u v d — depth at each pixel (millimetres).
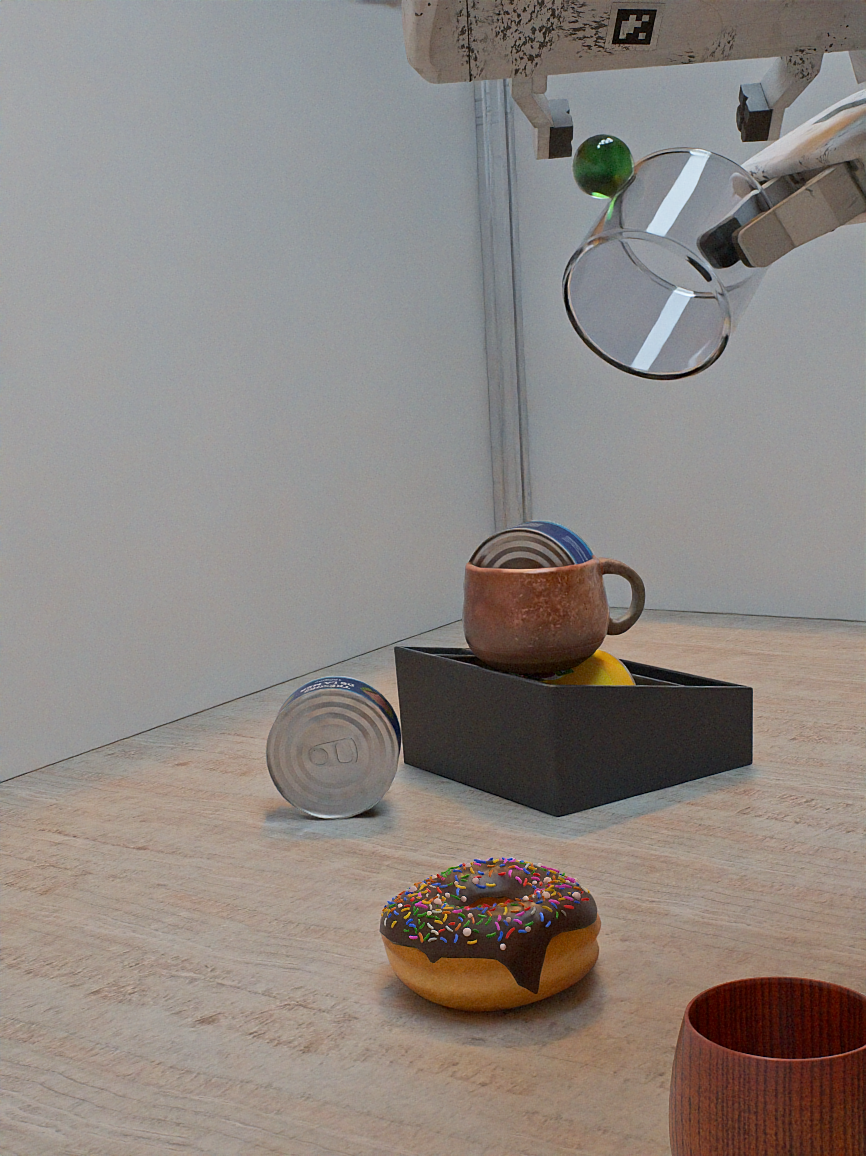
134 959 845
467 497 1713
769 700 1306
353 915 889
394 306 1586
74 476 1238
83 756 1249
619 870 936
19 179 1180
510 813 1052
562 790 1036
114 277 1265
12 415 1184
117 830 1061
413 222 1607
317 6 1465
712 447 1646
